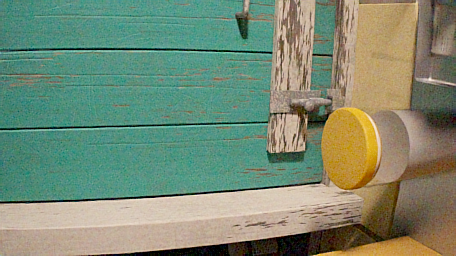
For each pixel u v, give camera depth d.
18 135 0.623
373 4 0.712
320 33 0.758
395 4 0.656
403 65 0.650
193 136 0.719
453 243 0.543
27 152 0.633
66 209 0.646
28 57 0.606
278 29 0.711
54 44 0.615
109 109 0.664
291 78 0.736
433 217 0.587
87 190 0.678
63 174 0.659
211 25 0.690
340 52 0.762
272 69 0.735
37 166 0.643
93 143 0.666
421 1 0.559
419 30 0.567
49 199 0.659
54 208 0.645
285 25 0.713
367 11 0.728
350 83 0.776
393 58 0.672
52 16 0.605
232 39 0.707
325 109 0.767
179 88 0.694
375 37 0.713
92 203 0.680
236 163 0.755
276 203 0.724
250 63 0.726
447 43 0.547
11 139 0.620
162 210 0.673
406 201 0.647
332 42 0.769
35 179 0.645
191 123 0.714
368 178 0.484
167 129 0.702
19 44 0.597
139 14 0.649
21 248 0.568
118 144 0.680
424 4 0.562
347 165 0.506
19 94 0.612
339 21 0.759
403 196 0.654
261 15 0.714
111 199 0.703
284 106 0.739
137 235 0.624
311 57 0.741
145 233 0.627
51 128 0.645
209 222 0.658
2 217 0.588
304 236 0.960
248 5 0.663
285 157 0.785
